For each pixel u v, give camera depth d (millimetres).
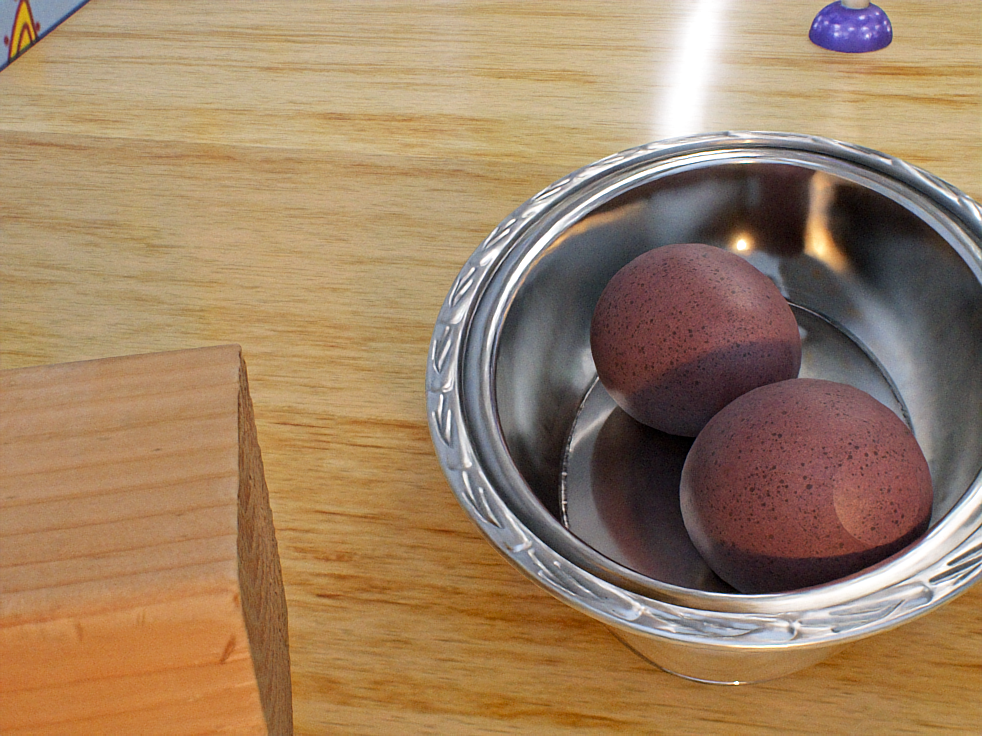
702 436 350
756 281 397
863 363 458
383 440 433
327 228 553
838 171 474
